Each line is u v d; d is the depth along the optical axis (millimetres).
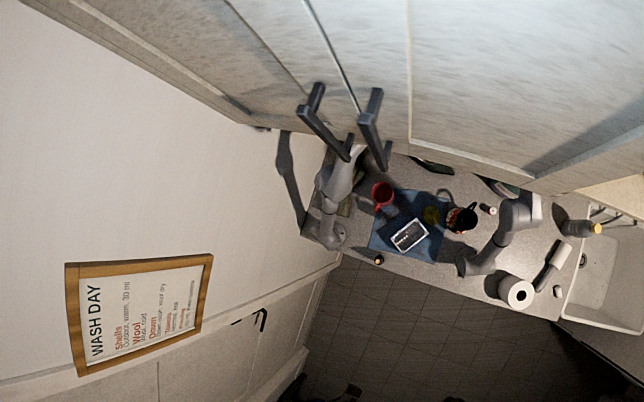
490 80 118
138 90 249
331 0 94
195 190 417
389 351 1530
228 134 458
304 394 1703
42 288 152
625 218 476
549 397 944
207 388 660
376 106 170
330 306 1756
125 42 164
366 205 868
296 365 1507
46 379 121
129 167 274
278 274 869
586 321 491
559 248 556
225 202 509
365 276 1695
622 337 442
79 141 189
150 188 320
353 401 1502
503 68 102
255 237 663
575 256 544
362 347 1609
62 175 176
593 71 63
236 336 801
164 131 317
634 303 437
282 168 698
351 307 1695
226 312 589
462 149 247
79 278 202
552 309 549
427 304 1497
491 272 570
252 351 960
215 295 544
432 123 215
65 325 181
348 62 150
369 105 172
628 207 172
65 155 175
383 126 252
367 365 1567
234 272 604
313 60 160
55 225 174
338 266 1783
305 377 1682
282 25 124
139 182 297
